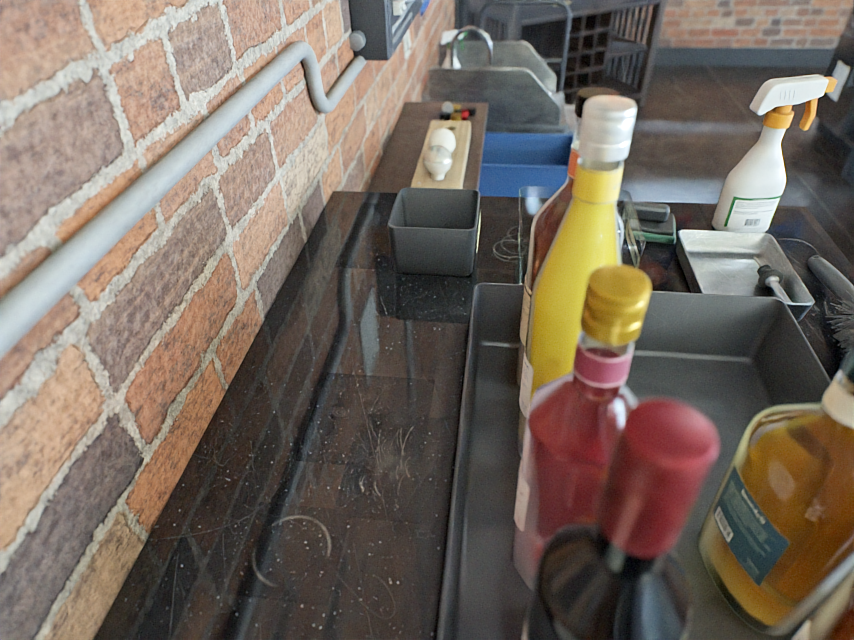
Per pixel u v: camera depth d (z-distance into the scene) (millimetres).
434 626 457
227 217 647
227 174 641
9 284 361
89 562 450
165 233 527
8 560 372
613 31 4405
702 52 5035
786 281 769
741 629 445
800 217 930
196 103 568
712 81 4765
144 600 478
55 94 389
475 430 603
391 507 540
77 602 439
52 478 406
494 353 694
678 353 680
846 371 333
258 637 453
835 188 3277
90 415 442
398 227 779
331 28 986
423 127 1590
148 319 509
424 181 1230
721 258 838
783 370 604
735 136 3880
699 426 214
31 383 383
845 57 3528
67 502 423
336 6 1007
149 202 462
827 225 2969
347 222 954
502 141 2106
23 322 345
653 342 677
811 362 555
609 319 312
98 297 443
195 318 590
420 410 632
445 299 785
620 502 228
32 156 373
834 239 2865
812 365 553
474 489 548
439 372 677
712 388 641
